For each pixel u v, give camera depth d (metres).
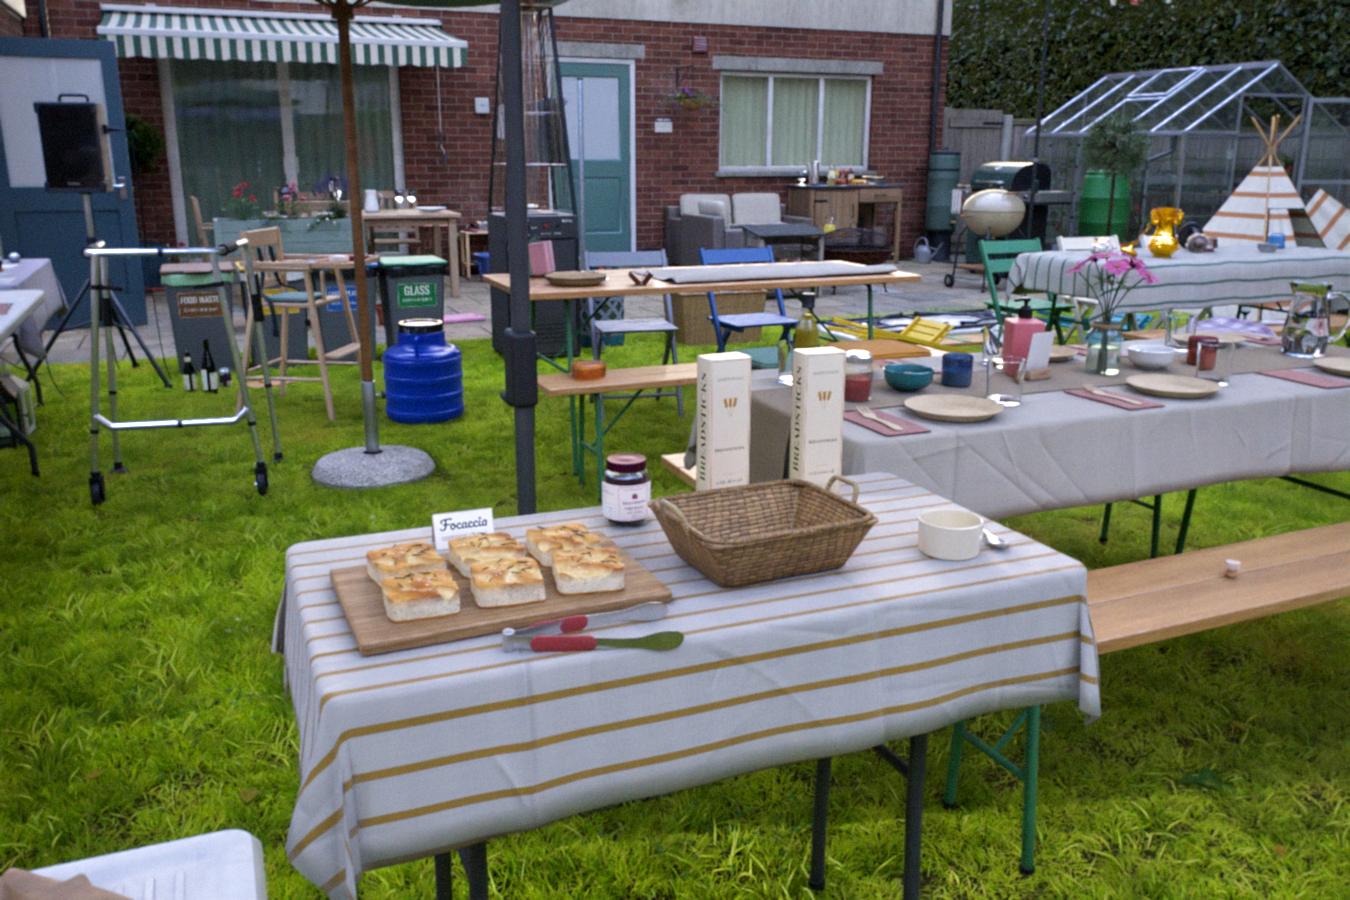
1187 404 2.407
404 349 5.307
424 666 1.221
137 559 3.566
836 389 1.743
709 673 1.312
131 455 4.737
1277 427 2.499
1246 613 2.100
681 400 5.521
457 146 11.421
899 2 12.934
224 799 2.263
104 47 7.834
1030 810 2.013
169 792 2.305
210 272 6.355
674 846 2.097
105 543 3.698
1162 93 12.521
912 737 1.635
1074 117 13.324
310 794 1.167
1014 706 1.503
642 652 1.274
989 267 6.320
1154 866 2.057
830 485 1.588
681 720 1.305
